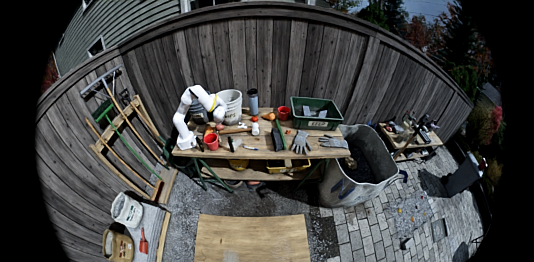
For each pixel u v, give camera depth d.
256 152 0.980
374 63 1.045
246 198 1.496
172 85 1.194
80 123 0.424
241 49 1.022
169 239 1.013
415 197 1.309
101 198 0.597
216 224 1.241
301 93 1.348
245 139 1.067
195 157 0.996
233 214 1.346
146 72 1.023
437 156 1.878
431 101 1.242
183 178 1.611
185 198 1.411
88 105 0.503
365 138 1.594
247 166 1.439
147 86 1.143
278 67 1.155
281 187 1.613
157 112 1.417
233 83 1.257
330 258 0.989
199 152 0.956
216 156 0.957
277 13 0.797
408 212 1.172
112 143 0.861
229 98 1.217
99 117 0.603
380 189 1.090
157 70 1.039
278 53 1.061
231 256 1.010
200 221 1.238
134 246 0.663
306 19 0.835
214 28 0.863
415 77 1.046
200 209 1.347
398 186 1.511
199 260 0.923
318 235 1.192
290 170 1.369
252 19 0.839
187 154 0.944
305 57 1.081
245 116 1.277
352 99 1.357
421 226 0.955
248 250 1.073
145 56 0.896
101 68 0.567
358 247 1.025
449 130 1.727
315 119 1.069
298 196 1.530
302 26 0.881
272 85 1.286
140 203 1.030
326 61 1.095
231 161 1.264
